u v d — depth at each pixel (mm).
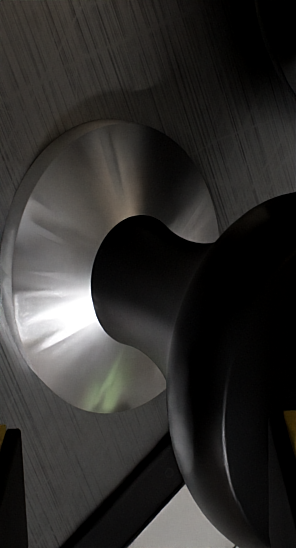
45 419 208
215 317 127
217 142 218
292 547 99
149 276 170
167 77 210
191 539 226
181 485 223
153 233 183
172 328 143
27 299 191
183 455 133
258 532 132
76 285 190
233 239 132
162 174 199
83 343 194
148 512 221
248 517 130
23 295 191
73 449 213
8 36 192
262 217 133
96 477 217
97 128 194
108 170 193
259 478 129
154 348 163
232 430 127
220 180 220
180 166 203
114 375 200
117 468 219
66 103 200
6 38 191
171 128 212
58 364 196
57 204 190
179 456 135
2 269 196
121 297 179
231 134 220
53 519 213
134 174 195
